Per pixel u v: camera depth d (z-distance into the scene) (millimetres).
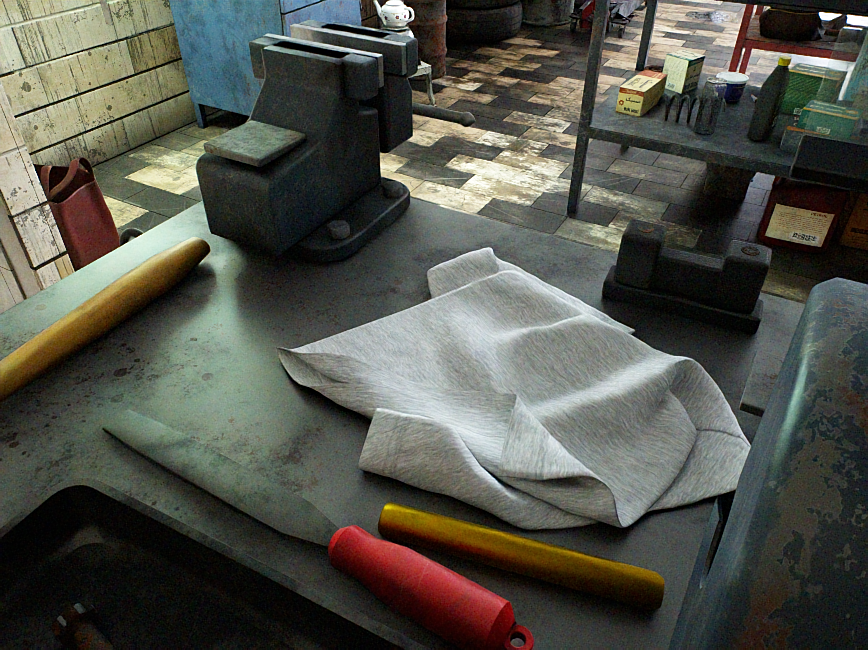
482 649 312
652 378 444
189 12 2797
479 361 480
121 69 2789
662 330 530
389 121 671
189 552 349
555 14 4481
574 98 3473
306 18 2685
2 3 2332
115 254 613
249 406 463
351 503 400
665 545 379
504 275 564
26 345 477
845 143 216
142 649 330
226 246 625
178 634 335
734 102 2500
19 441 438
